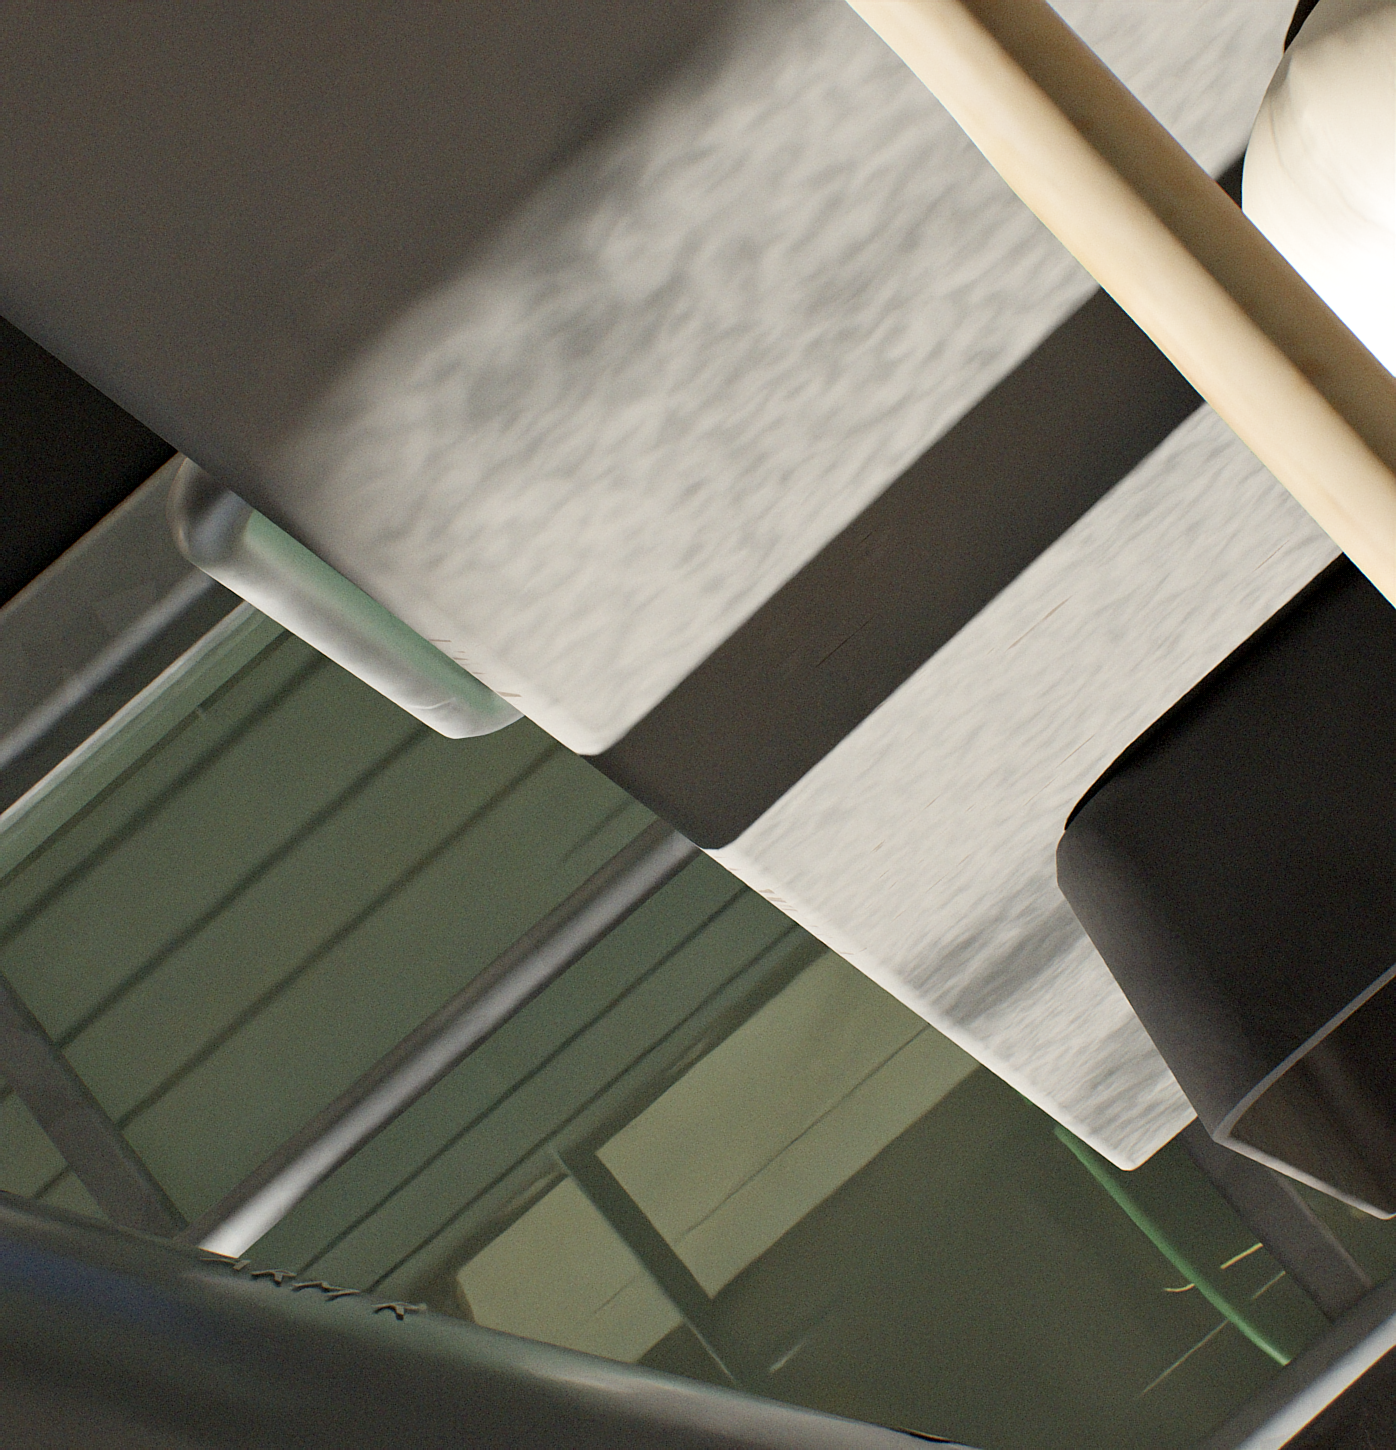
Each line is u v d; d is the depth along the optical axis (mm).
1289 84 332
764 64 277
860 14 166
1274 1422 924
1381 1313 924
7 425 1066
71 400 1063
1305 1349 932
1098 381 387
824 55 283
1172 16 323
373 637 566
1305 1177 615
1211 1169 952
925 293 335
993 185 326
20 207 225
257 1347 386
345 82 239
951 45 162
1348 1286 938
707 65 271
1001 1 162
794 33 277
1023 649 447
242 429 267
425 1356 383
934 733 450
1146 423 409
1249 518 469
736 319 311
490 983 994
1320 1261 941
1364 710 510
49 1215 418
